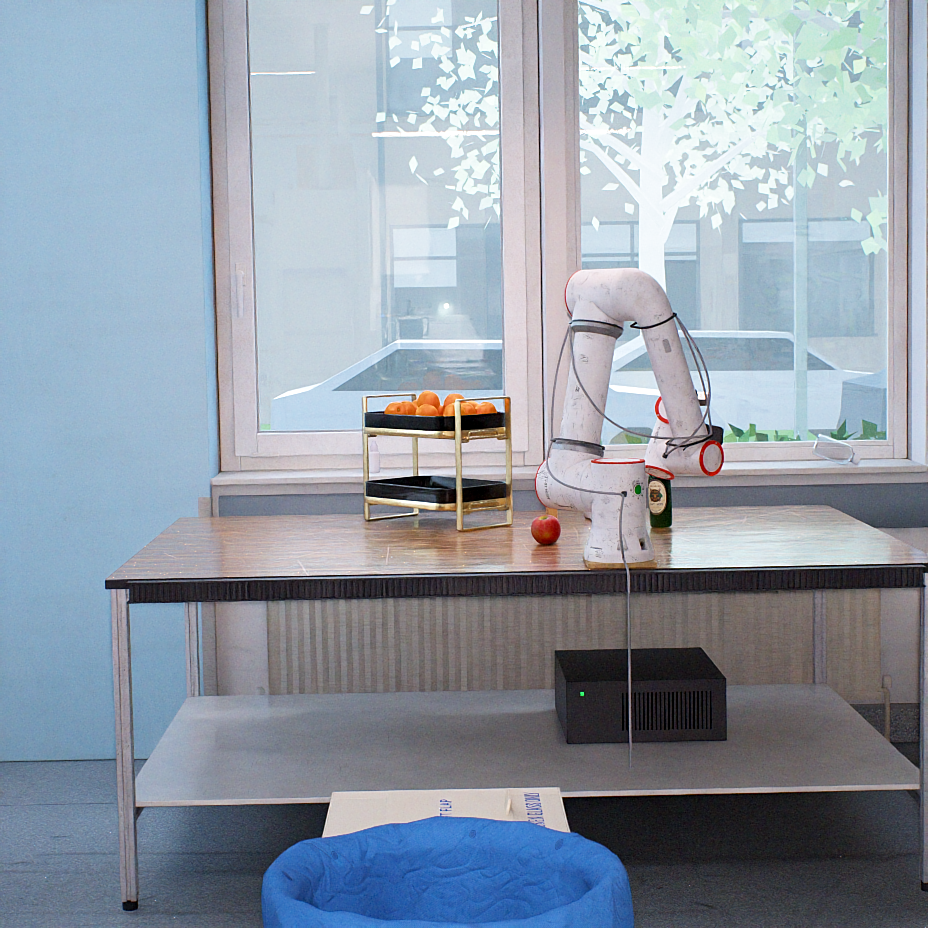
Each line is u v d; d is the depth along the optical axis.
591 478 3.834
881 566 3.771
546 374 5.124
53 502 5.073
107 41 4.972
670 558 3.925
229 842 4.310
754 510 4.816
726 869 4.037
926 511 5.122
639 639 5.044
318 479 5.087
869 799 4.586
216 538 4.417
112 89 4.982
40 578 5.090
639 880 3.970
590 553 3.823
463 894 2.141
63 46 4.971
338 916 1.814
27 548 5.083
